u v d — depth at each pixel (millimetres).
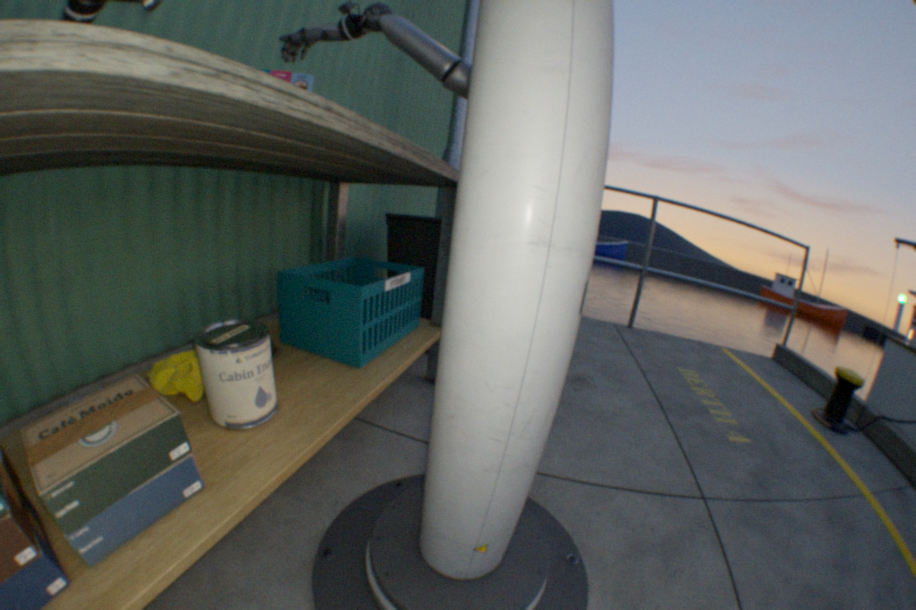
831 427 890
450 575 397
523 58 212
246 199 885
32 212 258
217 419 496
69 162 277
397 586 372
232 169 760
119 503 217
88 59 79
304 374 745
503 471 323
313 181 1165
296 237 1150
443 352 332
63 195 326
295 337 868
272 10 671
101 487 195
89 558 147
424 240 1388
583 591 436
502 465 320
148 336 636
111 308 518
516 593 373
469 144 269
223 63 197
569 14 190
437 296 1175
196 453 417
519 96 223
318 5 833
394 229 1417
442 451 348
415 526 491
